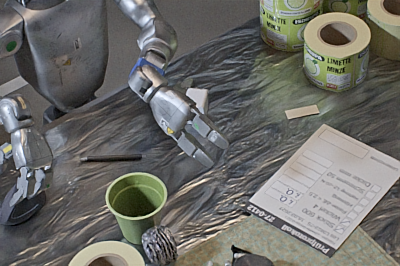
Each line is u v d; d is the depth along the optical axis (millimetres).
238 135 2420
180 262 2189
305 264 2171
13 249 2238
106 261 2093
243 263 2135
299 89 2506
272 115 2455
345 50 2434
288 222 2237
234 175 2342
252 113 2463
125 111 2487
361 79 2505
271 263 2127
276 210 2260
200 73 2558
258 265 2121
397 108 2451
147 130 2443
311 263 2172
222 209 2281
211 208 2284
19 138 2188
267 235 2224
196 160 2376
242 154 2381
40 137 2223
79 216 2288
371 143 2384
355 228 2225
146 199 2244
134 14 2396
